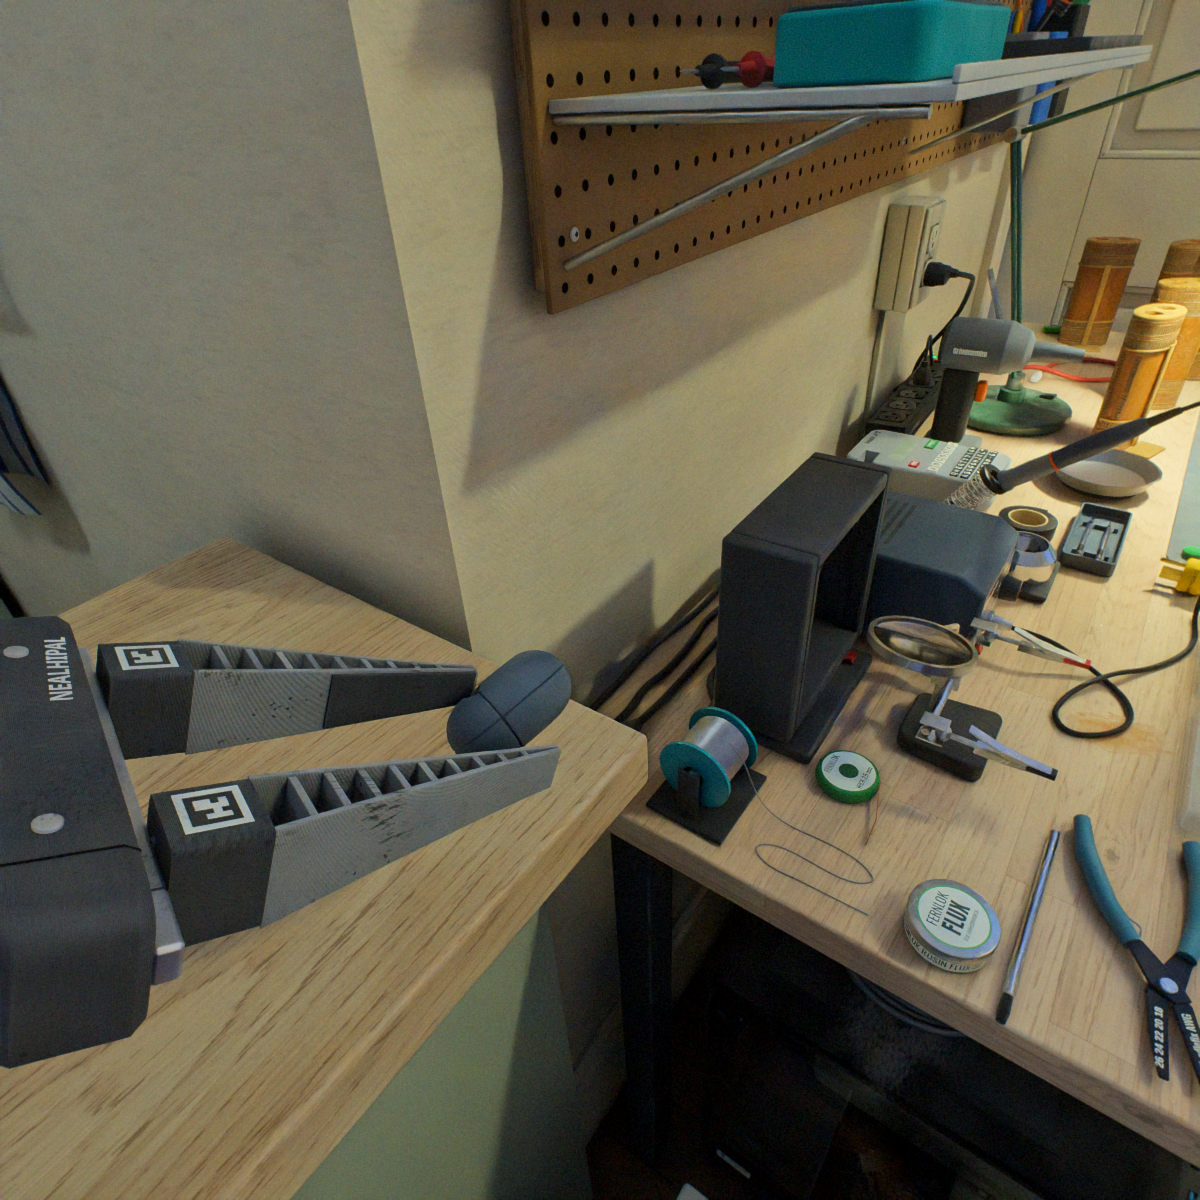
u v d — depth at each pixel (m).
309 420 0.495
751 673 0.527
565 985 0.839
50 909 0.139
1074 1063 0.384
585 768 0.391
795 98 0.322
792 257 0.732
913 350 1.189
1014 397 1.033
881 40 0.317
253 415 0.537
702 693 0.624
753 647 0.513
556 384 0.502
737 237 0.592
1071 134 1.309
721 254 0.622
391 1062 0.301
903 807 0.519
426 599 0.520
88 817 0.161
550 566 0.562
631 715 0.607
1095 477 0.884
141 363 0.603
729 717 0.512
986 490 0.711
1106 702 0.592
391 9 0.331
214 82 0.388
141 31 0.402
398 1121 0.517
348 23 0.320
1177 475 0.893
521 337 0.461
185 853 0.165
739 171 0.564
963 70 0.287
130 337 0.592
